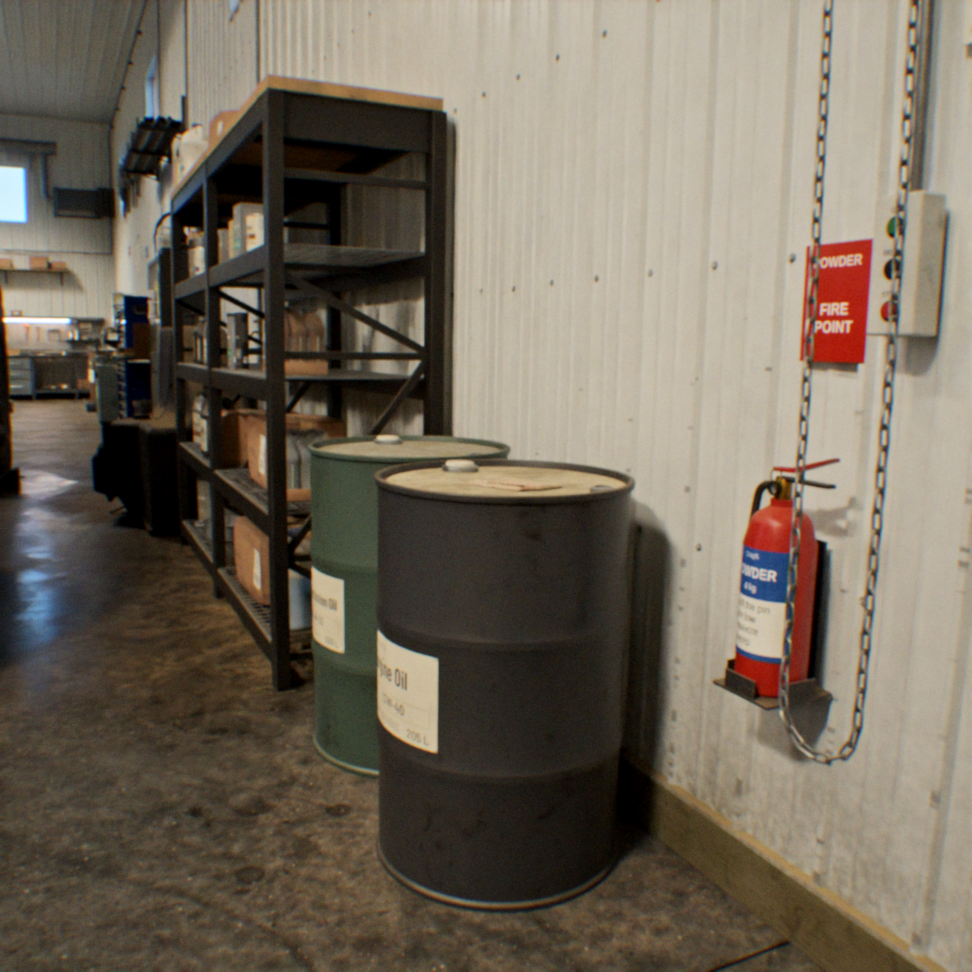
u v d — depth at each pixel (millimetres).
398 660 1855
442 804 1825
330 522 2371
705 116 1842
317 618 2482
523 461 2236
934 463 1418
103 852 2007
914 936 1471
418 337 3397
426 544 1760
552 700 1781
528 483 1926
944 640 1421
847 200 1548
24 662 3197
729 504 1874
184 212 4885
